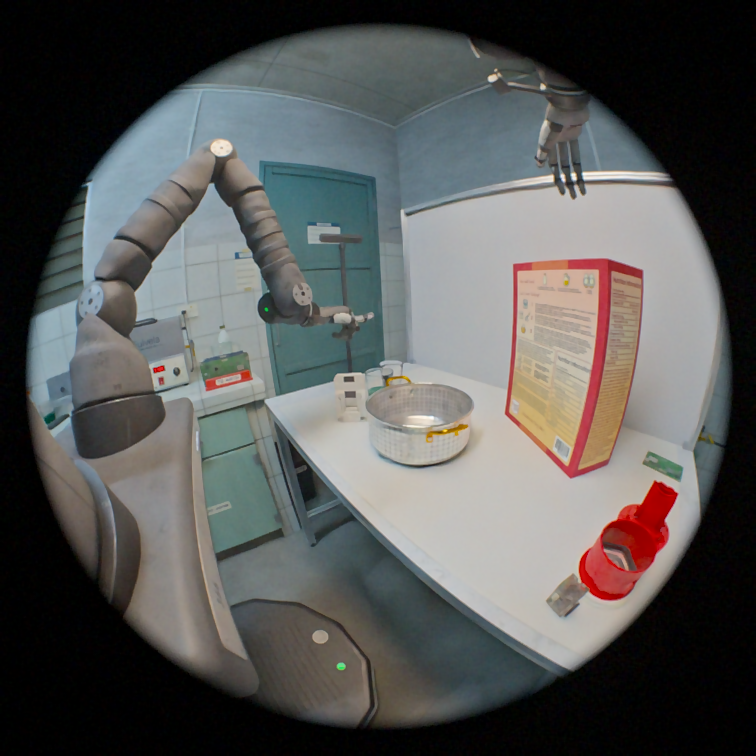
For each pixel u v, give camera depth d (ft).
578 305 1.267
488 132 3.751
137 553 0.323
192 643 0.203
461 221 2.839
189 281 3.778
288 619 1.882
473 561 0.990
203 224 3.639
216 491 2.984
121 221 2.585
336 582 3.099
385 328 6.833
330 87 3.542
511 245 2.437
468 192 2.555
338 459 1.872
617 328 1.081
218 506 3.020
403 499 1.456
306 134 4.183
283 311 1.690
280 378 5.388
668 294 1.254
